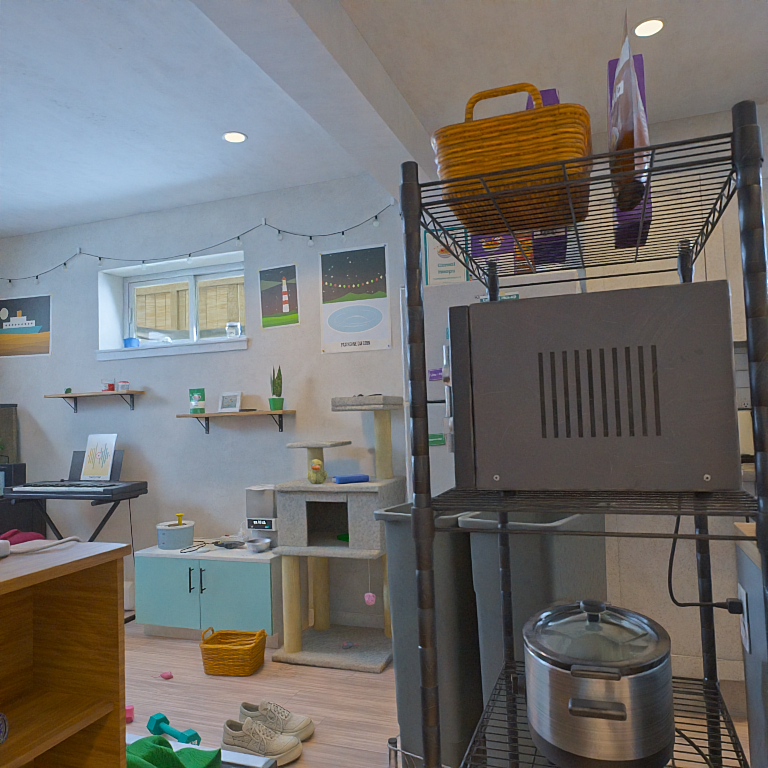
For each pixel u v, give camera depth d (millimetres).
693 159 2885
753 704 1173
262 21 1744
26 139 2884
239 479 3647
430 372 2499
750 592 1145
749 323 702
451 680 1683
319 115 2301
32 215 3923
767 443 688
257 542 3337
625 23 879
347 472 3417
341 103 2218
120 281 4245
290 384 3555
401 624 1769
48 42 2162
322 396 3484
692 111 2845
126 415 3944
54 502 4119
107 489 3432
